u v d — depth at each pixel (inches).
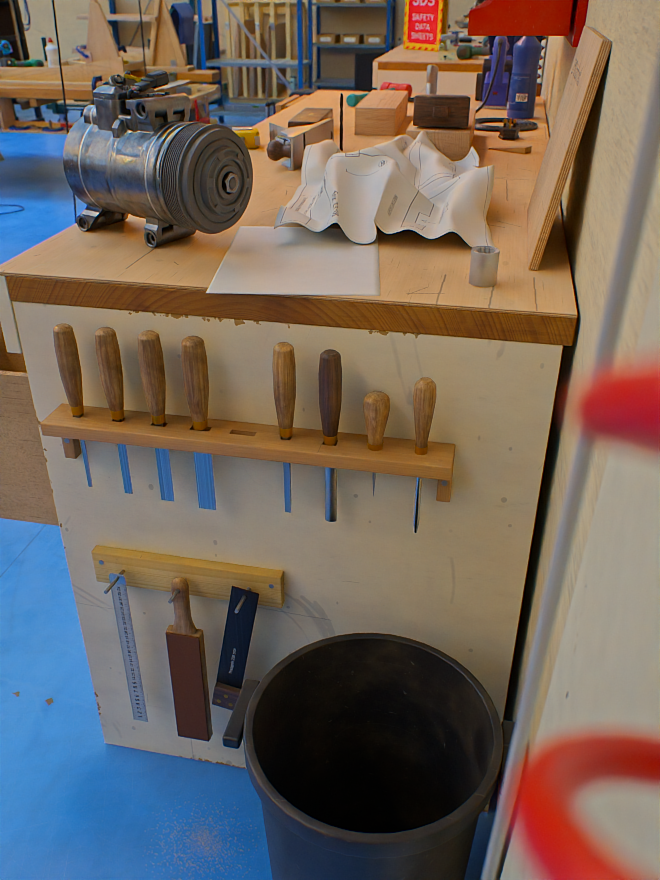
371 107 74.24
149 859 50.65
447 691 42.66
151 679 53.74
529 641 43.59
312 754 46.16
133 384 42.22
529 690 14.72
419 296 37.32
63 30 385.27
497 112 88.45
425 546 43.58
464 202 46.30
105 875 49.74
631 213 10.29
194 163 39.11
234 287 38.25
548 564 38.23
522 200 53.47
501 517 41.65
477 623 45.53
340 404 38.77
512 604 44.34
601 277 30.48
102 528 47.80
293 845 36.39
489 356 37.36
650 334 17.86
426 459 38.69
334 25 360.13
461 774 43.21
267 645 49.87
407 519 42.93
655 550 14.88
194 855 50.88
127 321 40.39
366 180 50.44
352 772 48.16
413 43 165.45
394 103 76.63
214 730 55.05
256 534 45.60
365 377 39.22
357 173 51.06
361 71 301.81
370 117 74.58
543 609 13.78
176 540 47.07
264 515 44.79
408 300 36.85
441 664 42.31
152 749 57.54
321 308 37.80
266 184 57.44
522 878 25.10
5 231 175.47
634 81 27.47
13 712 60.74
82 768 56.46
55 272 40.24
